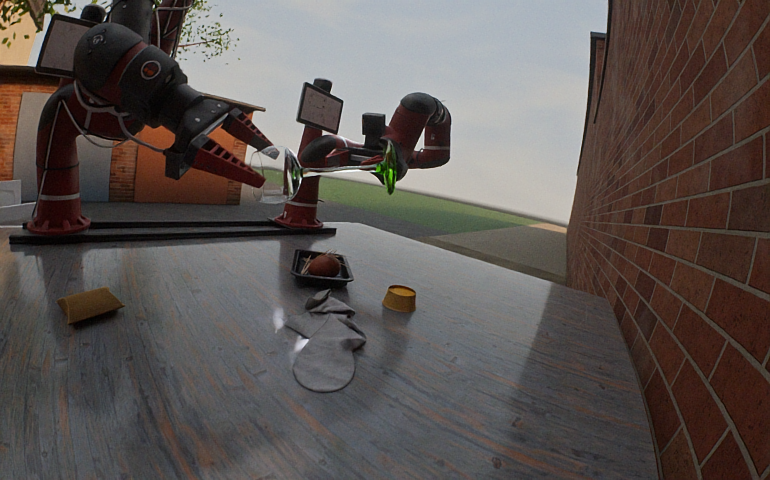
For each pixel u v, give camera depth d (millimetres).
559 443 233
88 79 189
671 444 194
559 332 551
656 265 566
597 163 3219
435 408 300
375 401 301
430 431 261
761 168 145
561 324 598
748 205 180
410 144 662
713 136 295
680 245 430
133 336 276
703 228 328
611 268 1176
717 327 210
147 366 239
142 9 294
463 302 676
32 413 83
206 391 244
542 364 416
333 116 1151
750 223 173
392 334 473
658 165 672
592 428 249
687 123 427
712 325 226
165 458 144
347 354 382
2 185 716
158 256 550
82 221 487
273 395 274
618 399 300
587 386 345
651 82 741
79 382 160
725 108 235
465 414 292
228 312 422
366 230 1425
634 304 670
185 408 209
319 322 462
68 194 431
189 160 254
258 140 358
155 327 314
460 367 397
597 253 1794
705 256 303
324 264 631
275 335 396
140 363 238
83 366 182
